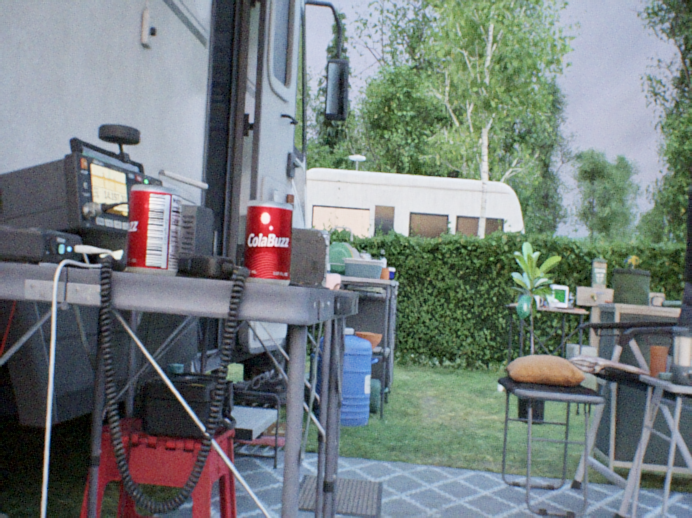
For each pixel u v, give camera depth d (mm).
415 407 6180
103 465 1837
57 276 958
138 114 2410
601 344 4360
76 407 2059
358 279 5409
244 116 3744
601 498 3673
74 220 1192
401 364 9372
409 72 31445
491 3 8939
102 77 2134
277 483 3445
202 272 1060
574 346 8422
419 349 9339
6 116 1659
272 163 3964
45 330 1839
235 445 3882
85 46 2020
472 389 7743
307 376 5683
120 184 1310
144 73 2445
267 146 3880
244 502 3101
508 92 9595
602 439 4228
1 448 3616
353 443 4469
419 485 3628
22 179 1225
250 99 3902
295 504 981
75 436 3998
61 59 1893
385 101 31272
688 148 34138
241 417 3372
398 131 30707
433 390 7313
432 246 9330
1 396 1882
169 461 1824
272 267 1053
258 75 3766
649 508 3551
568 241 9189
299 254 1366
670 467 2819
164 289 953
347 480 3579
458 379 8387
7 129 1665
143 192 989
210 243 1222
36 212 1216
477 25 10123
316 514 2189
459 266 9226
